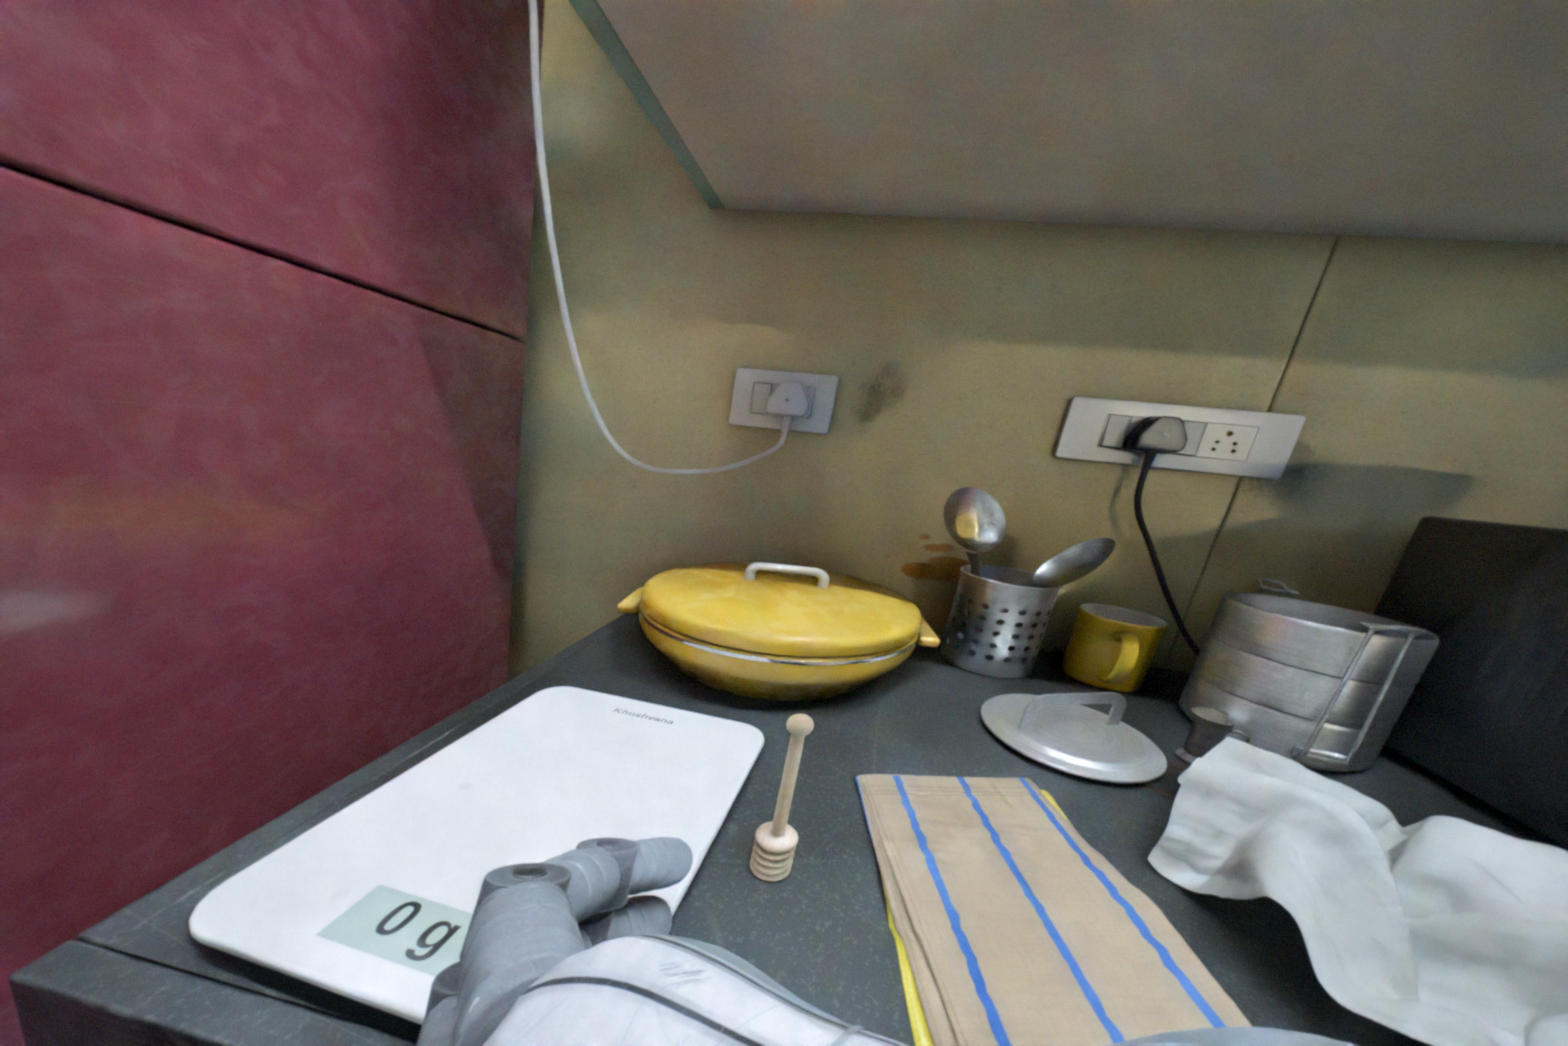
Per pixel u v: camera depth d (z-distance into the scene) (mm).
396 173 401
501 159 491
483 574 593
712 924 230
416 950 191
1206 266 532
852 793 331
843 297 595
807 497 652
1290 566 579
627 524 701
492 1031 58
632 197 609
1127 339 557
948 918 238
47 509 269
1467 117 344
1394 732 451
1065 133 403
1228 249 526
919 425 611
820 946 225
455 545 543
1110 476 589
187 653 340
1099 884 266
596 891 109
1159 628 519
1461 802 397
